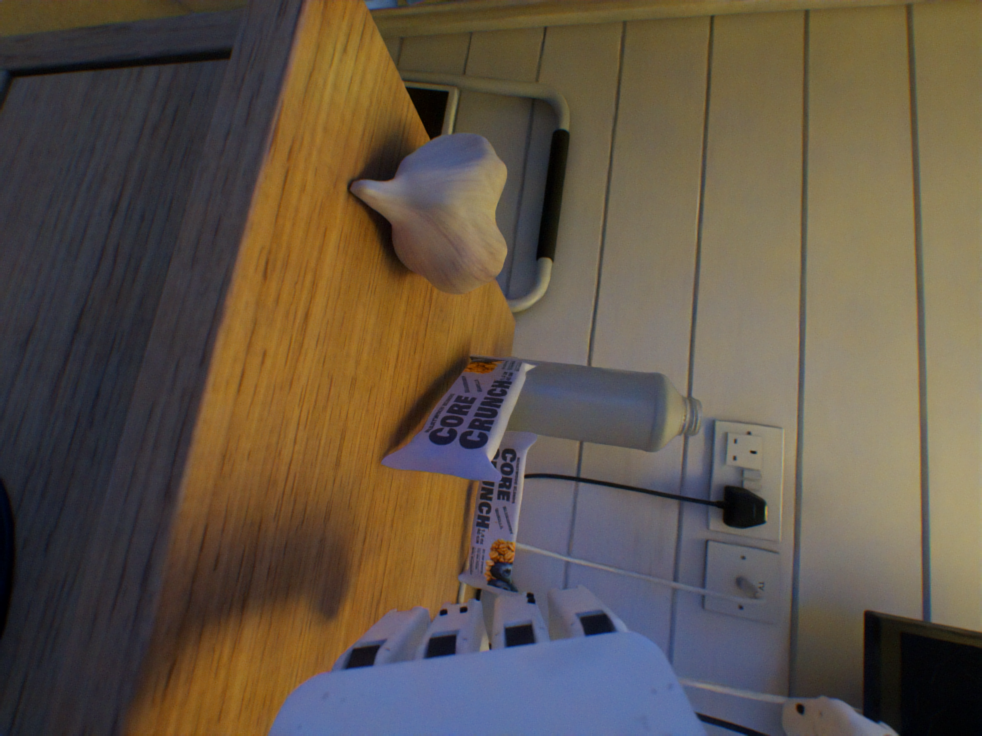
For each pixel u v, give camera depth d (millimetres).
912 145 523
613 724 64
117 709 84
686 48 607
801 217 534
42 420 120
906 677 317
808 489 473
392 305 183
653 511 501
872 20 559
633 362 539
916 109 526
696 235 555
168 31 139
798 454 484
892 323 487
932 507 446
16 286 133
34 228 136
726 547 474
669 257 555
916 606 433
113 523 92
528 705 68
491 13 668
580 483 524
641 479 511
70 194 136
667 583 416
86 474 113
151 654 87
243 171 104
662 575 487
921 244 497
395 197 143
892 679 319
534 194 612
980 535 433
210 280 100
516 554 524
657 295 549
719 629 465
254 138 105
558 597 122
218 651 106
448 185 143
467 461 187
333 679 77
